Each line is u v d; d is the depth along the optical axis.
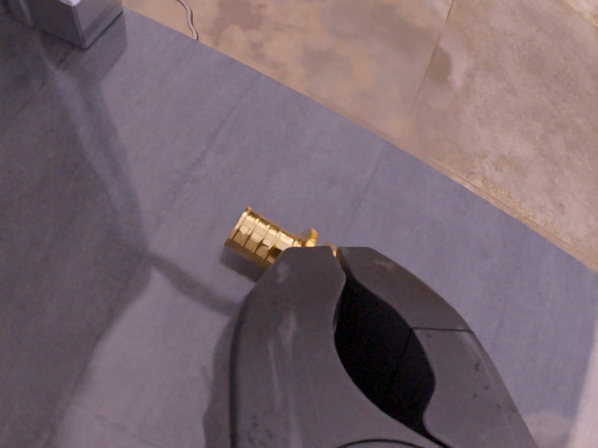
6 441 0.147
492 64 1.342
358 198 0.217
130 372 0.169
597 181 1.309
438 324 0.107
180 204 0.195
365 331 0.128
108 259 0.181
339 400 0.085
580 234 1.216
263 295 0.115
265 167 0.210
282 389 0.087
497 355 0.209
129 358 0.171
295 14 1.204
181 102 0.211
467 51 1.330
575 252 1.190
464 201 0.232
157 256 0.186
